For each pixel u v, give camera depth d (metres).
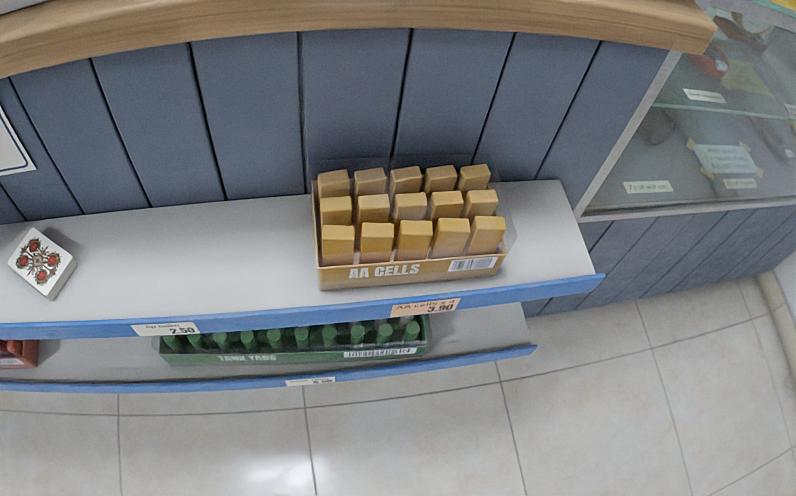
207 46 0.372
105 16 0.278
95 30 0.284
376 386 1.081
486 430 1.055
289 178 0.541
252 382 0.648
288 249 0.525
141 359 0.651
